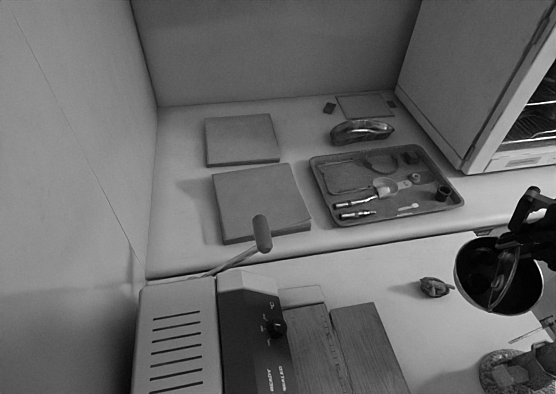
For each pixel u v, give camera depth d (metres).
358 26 1.031
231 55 1.019
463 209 0.836
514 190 0.887
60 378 0.330
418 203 0.840
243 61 1.040
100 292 0.451
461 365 0.586
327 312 0.596
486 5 0.749
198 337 0.459
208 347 0.451
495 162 0.871
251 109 1.108
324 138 1.014
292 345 0.554
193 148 0.963
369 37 1.064
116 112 0.627
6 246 0.275
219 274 0.526
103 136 0.539
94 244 0.451
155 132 0.993
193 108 1.102
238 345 0.454
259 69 1.069
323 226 0.786
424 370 0.579
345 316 0.591
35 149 0.336
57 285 0.346
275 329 0.481
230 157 0.917
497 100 0.756
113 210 0.544
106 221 0.506
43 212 0.336
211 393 0.414
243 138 0.975
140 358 0.439
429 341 0.613
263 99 1.152
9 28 0.317
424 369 0.580
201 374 0.428
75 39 0.474
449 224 0.804
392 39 1.084
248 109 1.108
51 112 0.378
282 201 0.803
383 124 1.020
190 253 0.725
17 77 0.320
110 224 0.522
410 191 0.867
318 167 0.895
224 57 1.019
